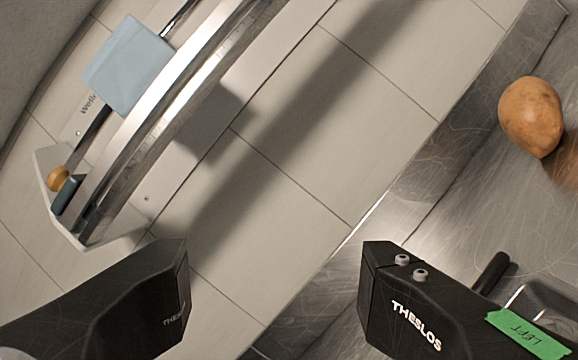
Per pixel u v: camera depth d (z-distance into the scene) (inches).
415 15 23.22
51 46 22.64
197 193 24.11
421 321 3.85
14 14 17.48
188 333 24.54
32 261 24.75
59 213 15.71
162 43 17.54
